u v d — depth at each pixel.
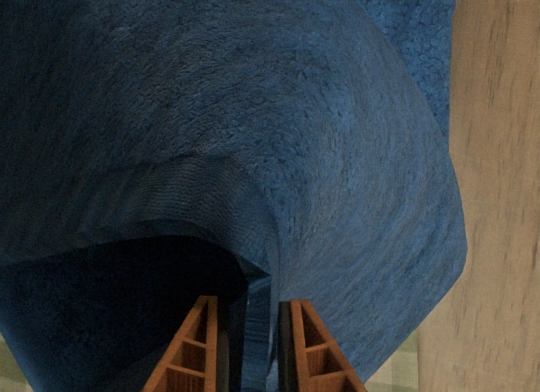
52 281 0.421
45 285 0.422
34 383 0.428
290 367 0.211
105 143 0.299
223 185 0.238
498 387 0.480
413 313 0.415
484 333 0.477
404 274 0.387
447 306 0.474
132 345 0.421
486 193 0.471
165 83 0.290
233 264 0.429
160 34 0.311
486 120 0.467
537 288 0.477
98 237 0.281
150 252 0.418
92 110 0.316
